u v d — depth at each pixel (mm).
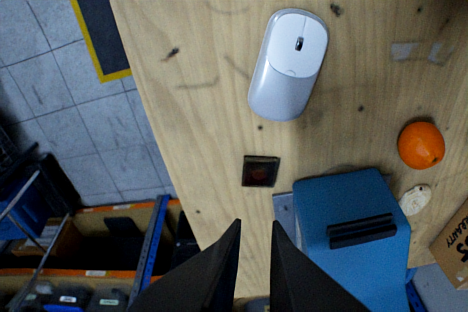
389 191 268
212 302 69
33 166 1215
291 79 223
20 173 1243
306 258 89
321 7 200
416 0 189
